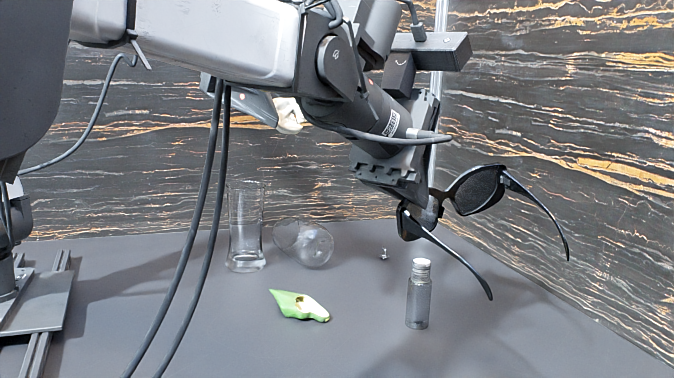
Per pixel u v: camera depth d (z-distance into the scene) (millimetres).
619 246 851
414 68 579
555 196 976
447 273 1062
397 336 826
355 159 596
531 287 1016
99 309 867
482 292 987
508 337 838
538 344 822
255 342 793
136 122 1140
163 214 1200
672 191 763
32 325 759
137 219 1185
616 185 852
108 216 1165
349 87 460
